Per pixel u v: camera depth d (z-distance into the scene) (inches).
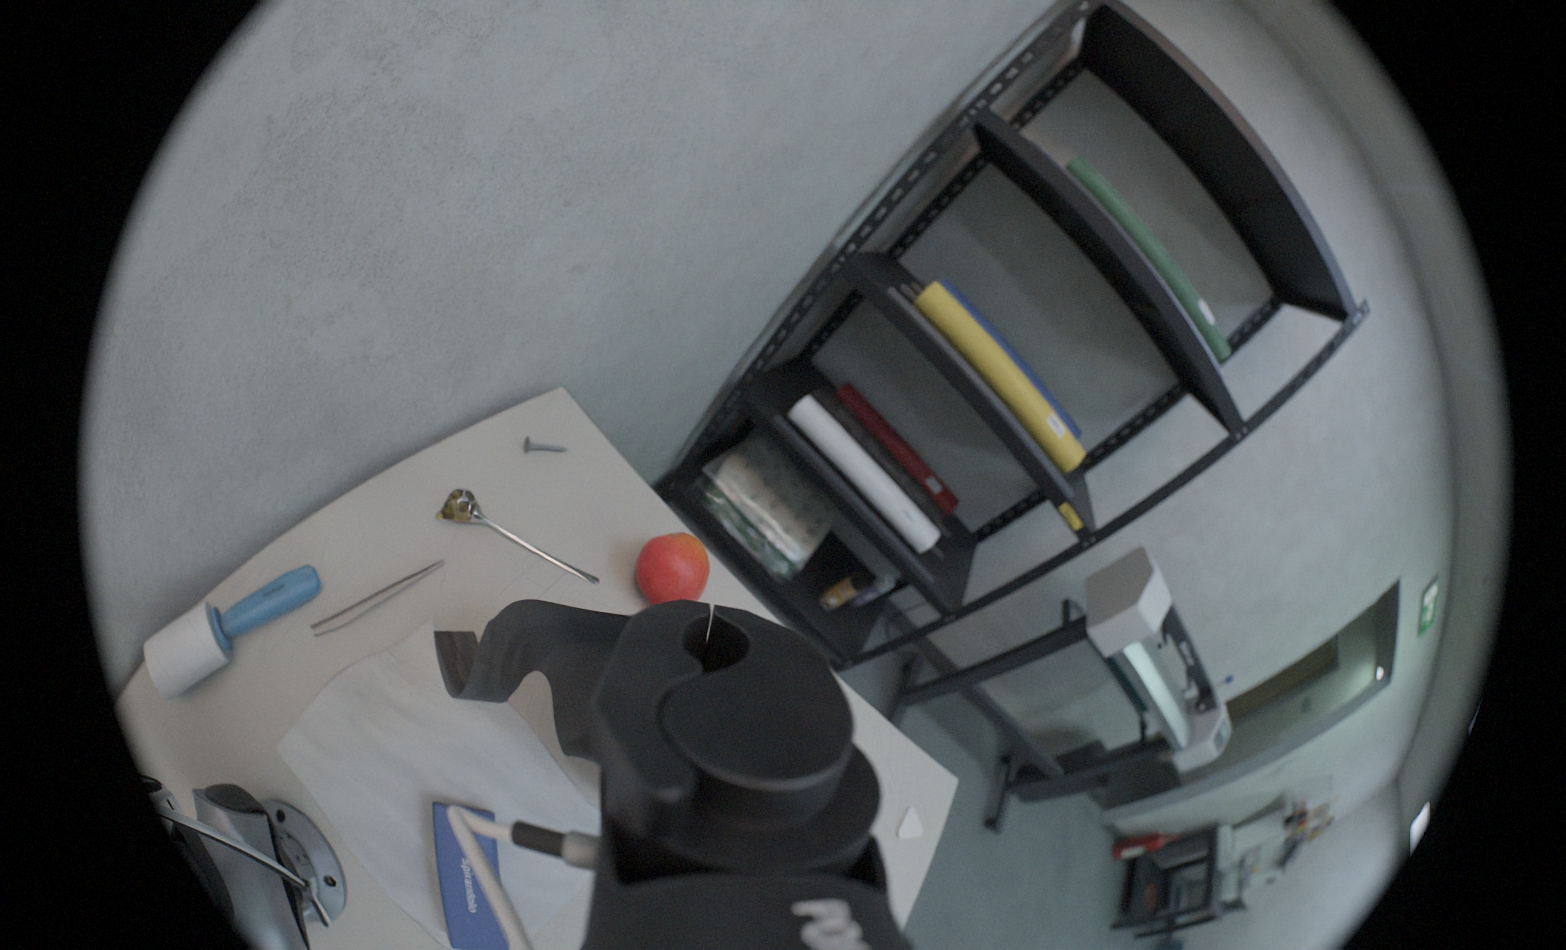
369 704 8.23
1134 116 25.68
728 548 55.82
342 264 6.34
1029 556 54.28
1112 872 62.57
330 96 2.67
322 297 6.34
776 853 2.51
